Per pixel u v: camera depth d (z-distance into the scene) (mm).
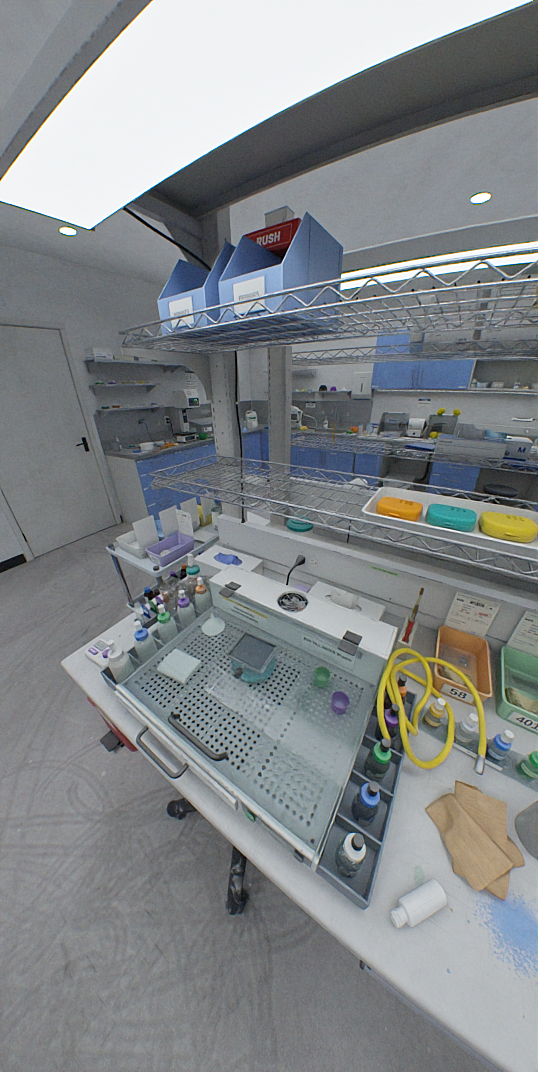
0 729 1322
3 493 2421
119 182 398
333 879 358
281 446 1243
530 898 351
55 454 2691
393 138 431
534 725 535
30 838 972
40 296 2245
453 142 1196
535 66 310
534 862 384
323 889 375
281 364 1084
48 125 285
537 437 2999
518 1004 274
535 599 904
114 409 2863
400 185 1528
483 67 321
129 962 731
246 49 223
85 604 2152
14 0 595
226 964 734
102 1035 611
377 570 805
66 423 2699
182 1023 638
